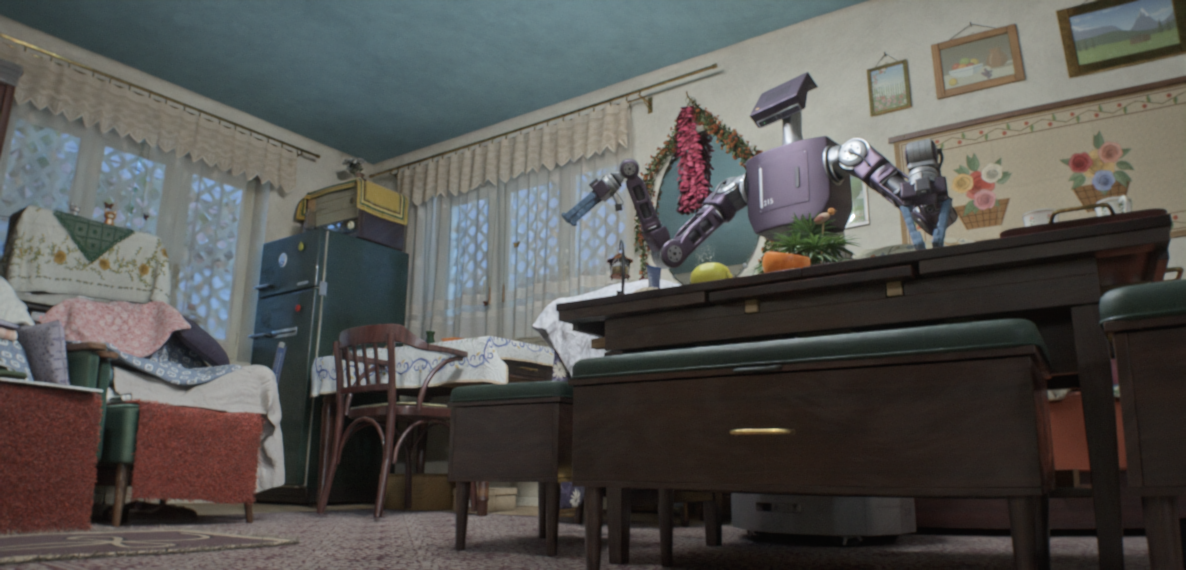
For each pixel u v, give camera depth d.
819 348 1.167
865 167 2.185
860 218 3.362
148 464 2.384
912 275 1.344
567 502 2.759
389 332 3.075
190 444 2.518
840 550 1.923
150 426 2.401
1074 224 1.230
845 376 1.149
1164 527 0.791
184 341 3.005
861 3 3.520
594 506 1.381
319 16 3.643
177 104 4.309
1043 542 1.203
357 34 3.802
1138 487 0.805
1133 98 2.809
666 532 1.594
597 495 1.387
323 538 2.187
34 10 3.486
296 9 3.582
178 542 1.899
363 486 4.333
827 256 1.678
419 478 3.725
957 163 3.168
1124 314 0.834
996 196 3.055
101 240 3.283
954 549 1.919
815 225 1.818
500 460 1.847
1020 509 0.995
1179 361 0.799
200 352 3.071
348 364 3.194
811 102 3.608
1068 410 2.193
